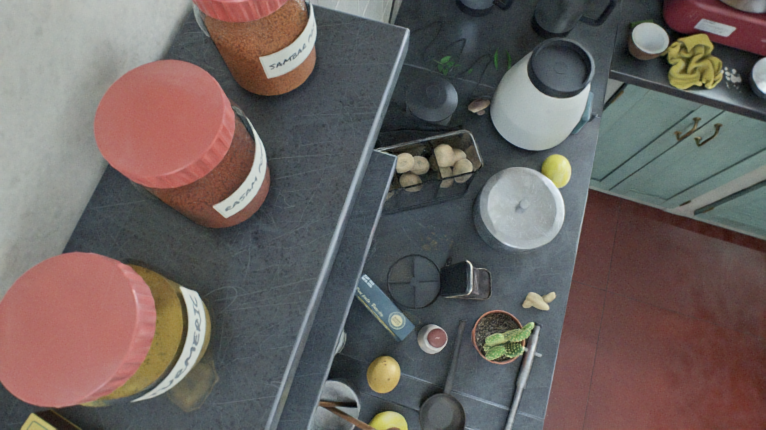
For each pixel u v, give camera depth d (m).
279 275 0.282
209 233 0.290
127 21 0.291
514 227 0.980
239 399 0.261
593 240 1.891
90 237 0.289
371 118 0.315
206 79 0.214
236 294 0.279
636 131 1.452
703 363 1.746
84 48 0.264
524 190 1.005
